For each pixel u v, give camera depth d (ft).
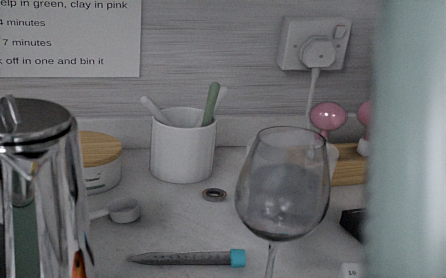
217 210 2.874
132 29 3.122
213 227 2.744
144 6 3.093
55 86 3.225
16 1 2.976
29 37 3.066
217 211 2.866
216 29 3.206
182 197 2.964
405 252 0.511
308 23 3.138
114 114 3.351
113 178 2.980
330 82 3.453
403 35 0.558
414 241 0.509
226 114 3.453
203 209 2.875
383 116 0.561
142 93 3.316
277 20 3.232
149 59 3.229
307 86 3.444
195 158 3.019
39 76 3.168
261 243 2.653
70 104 3.285
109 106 3.324
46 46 3.099
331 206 2.960
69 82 3.226
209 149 3.049
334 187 3.129
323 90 3.471
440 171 0.515
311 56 3.145
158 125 2.977
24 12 3.005
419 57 0.543
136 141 3.387
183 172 3.045
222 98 3.081
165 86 3.316
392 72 0.561
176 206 2.888
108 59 3.178
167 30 3.169
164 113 3.143
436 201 0.510
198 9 3.141
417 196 0.516
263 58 3.323
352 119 3.525
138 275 2.419
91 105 3.306
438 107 0.527
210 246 2.614
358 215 2.737
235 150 3.455
